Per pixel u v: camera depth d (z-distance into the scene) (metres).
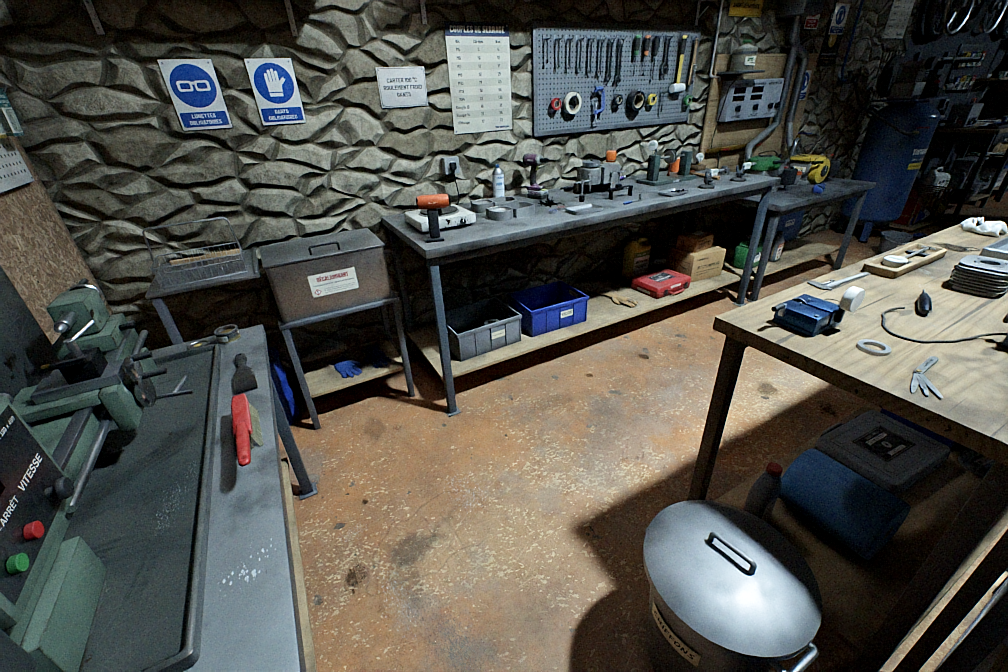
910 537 1.310
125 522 0.781
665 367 2.510
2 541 0.490
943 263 1.387
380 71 2.026
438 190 2.399
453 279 2.675
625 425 2.093
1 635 0.465
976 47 4.591
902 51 3.650
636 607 1.358
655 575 1.013
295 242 2.052
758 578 0.967
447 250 1.807
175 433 0.991
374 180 2.215
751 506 1.301
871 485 1.249
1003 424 0.747
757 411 2.138
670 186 2.651
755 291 3.165
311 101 1.948
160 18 1.615
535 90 2.416
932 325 1.047
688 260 3.039
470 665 1.240
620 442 1.994
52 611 0.561
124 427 0.863
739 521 1.102
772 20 3.078
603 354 2.664
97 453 0.772
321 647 1.299
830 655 1.221
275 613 0.640
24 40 1.480
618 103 2.665
